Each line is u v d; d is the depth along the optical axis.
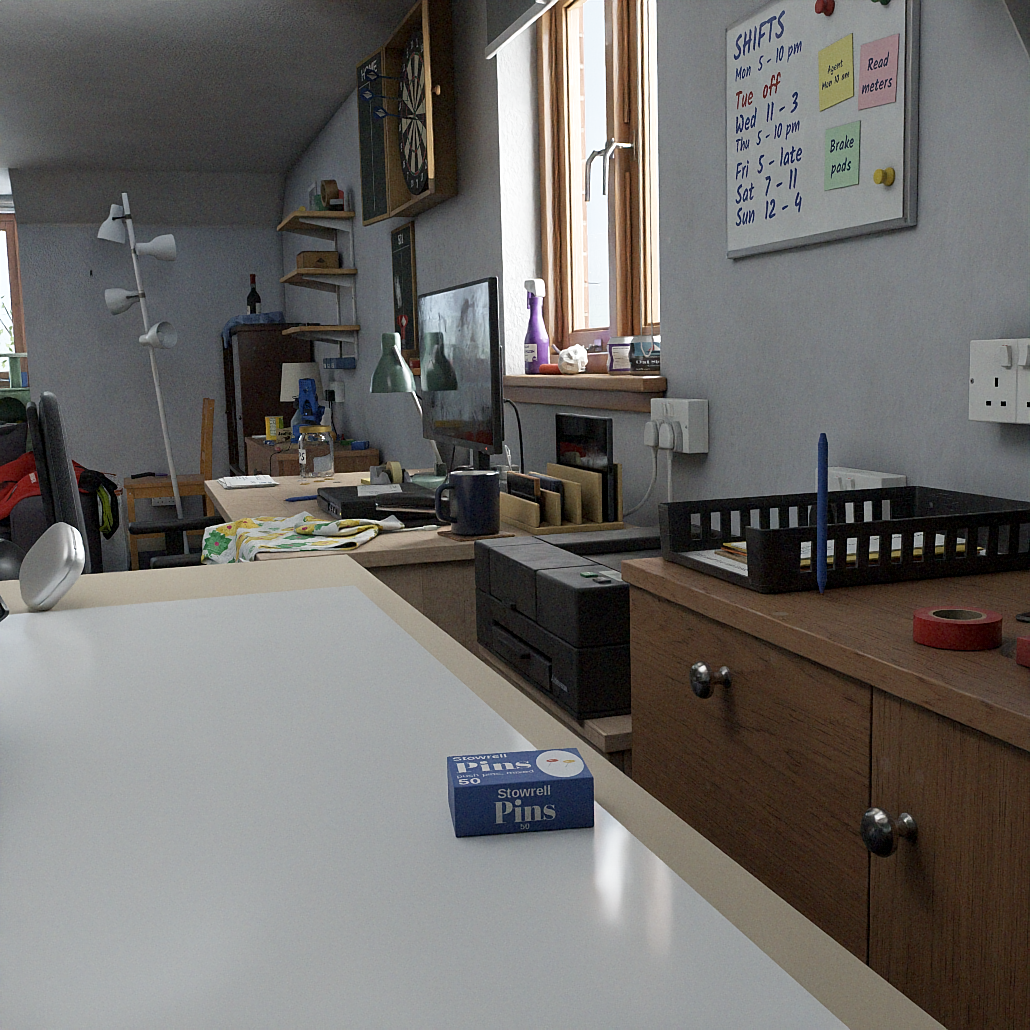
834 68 1.503
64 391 6.494
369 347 4.553
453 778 0.636
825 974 0.482
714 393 1.902
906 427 1.437
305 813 0.668
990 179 1.271
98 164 5.963
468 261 3.189
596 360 2.634
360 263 4.613
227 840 0.632
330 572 1.450
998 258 1.267
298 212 4.575
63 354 6.470
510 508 1.986
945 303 1.354
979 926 0.759
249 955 0.508
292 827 0.648
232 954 0.509
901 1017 0.449
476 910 0.544
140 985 0.485
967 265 1.315
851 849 0.894
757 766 1.024
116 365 6.561
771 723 0.996
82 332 6.487
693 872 0.581
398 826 0.645
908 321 1.420
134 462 6.650
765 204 1.688
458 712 0.852
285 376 5.319
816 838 0.940
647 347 2.205
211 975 0.492
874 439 1.501
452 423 2.354
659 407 2.016
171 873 0.593
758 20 1.673
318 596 1.295
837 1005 0.459
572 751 0.675
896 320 1.442
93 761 0.766
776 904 0.544
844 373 1.554
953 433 1.356
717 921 0.527
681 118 1.948
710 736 1.107
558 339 2.918
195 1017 0.460
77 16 3.470
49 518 2.192
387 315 4.206
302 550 1.773
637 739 1.274
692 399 1.953
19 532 4.511
